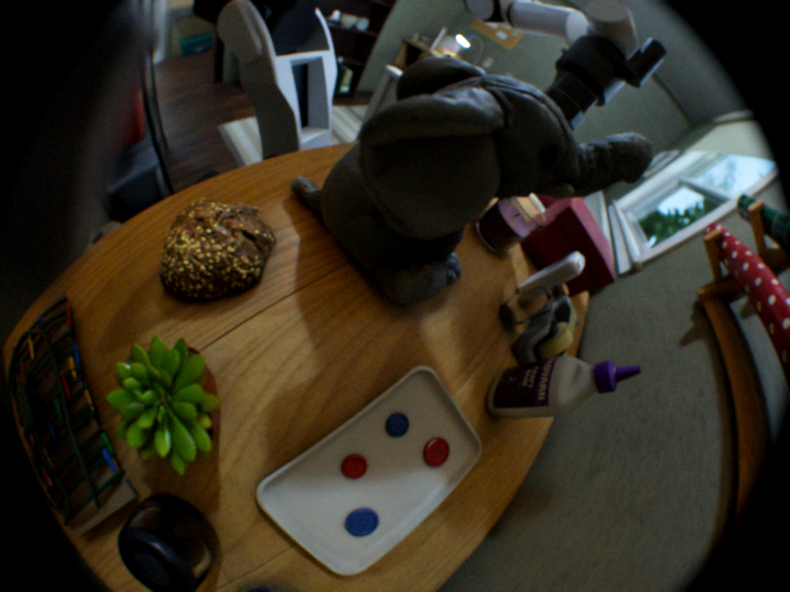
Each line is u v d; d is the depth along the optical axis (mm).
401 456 193
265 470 147
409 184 132
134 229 149
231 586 79
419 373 225
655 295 293
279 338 191
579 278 358
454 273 256
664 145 772
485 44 1345
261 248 191
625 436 174
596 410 251
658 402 160
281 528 130
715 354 103
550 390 182
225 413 151
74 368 71
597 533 103
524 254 409
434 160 125
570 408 166
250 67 202
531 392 201
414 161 123
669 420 128
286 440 164
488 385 266
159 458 108
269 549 116
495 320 308
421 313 261
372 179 129
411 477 189
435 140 116
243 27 134
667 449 106
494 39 1241
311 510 145
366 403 203
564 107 159
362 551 142
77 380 72
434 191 140
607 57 93
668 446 107
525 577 111
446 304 280
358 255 210
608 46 81
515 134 105
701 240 210
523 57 1224
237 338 175
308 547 122
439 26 1341
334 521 148
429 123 92
